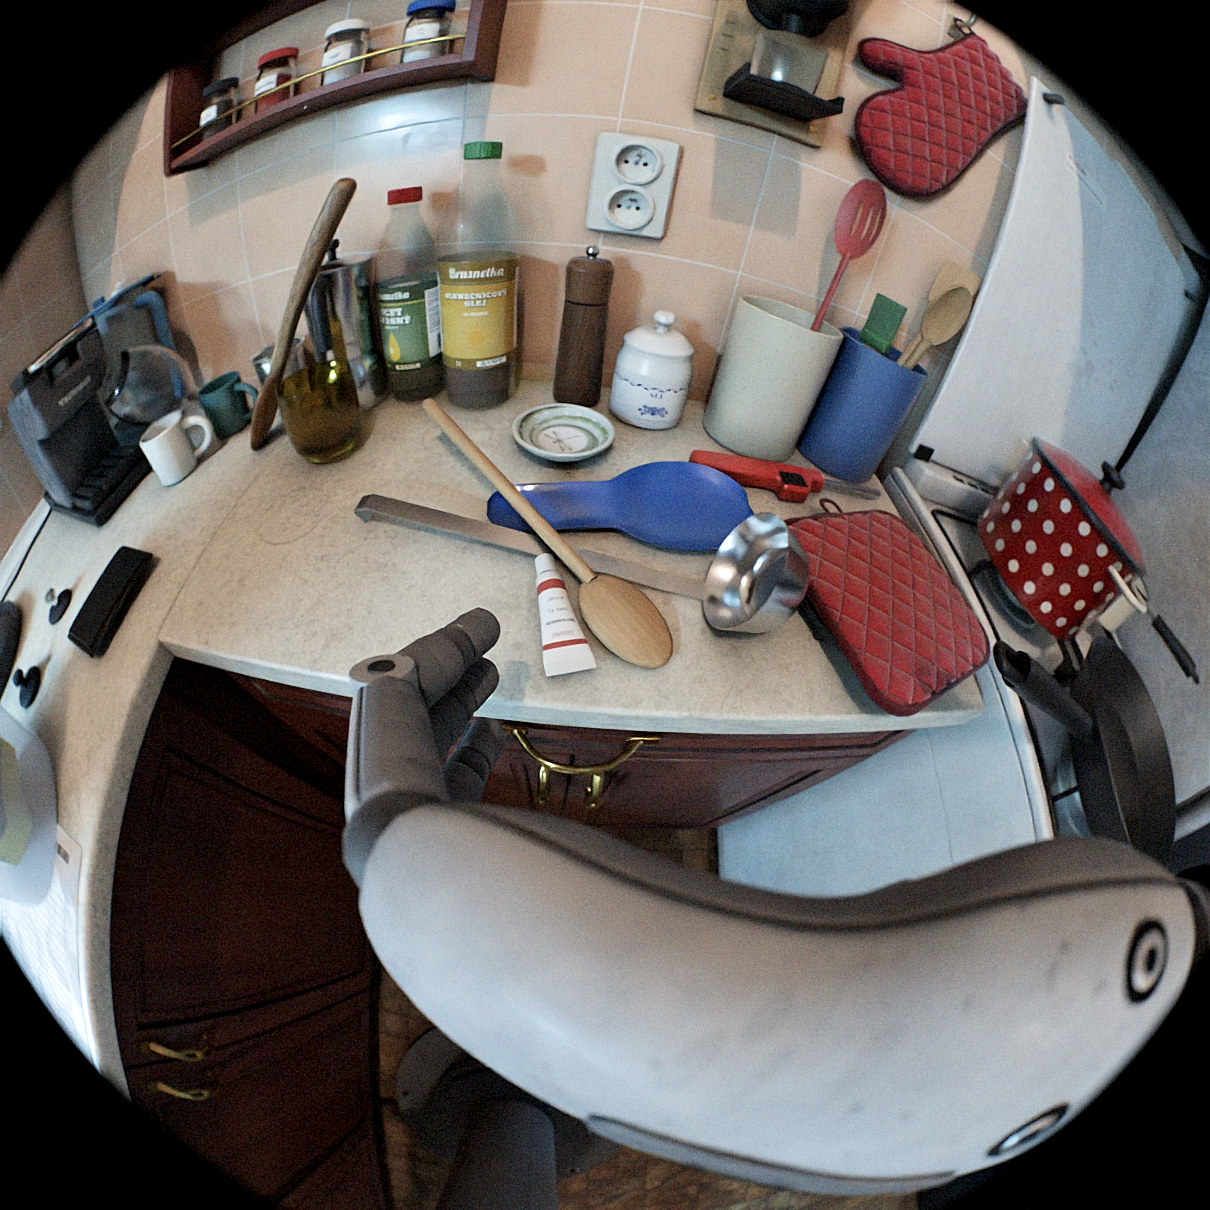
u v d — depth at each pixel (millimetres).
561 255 357
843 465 425
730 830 845
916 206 247
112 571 212
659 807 655
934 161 180
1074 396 302
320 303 260
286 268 313
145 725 193
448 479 350
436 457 367
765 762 416
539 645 266
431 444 379
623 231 328
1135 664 327
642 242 344
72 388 153
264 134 151
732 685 267
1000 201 192
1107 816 140
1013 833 224
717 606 300
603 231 330
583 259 320
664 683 262
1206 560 176
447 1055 523
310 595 262
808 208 288
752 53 140
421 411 415
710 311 405
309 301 283
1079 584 240
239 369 409
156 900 168
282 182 218
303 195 243
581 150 258
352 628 253
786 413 379
